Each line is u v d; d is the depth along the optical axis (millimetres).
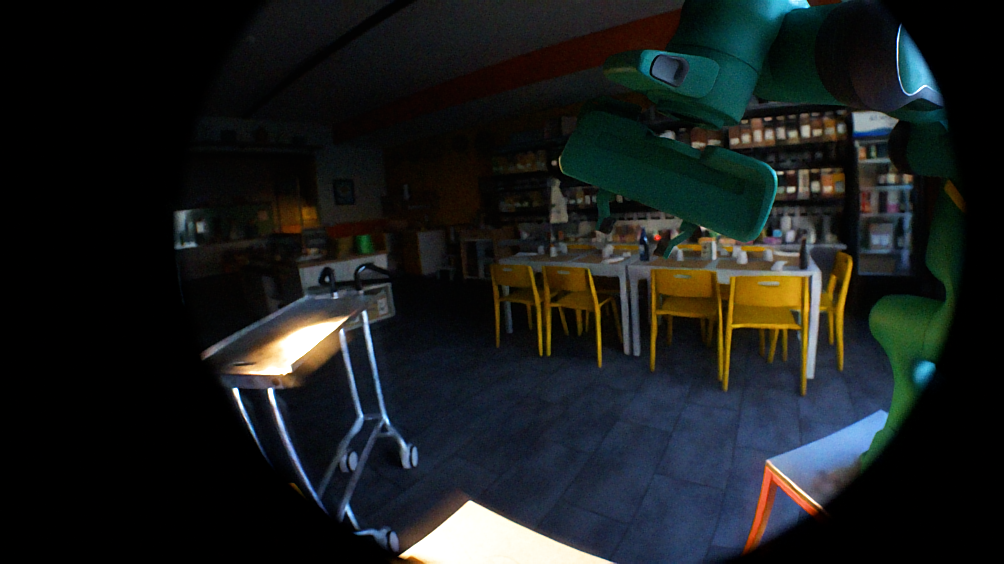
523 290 3030
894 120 2453
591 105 339
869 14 200
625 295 2501
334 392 2117
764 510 616
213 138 4211
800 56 260
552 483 1348
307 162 8665
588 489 1304
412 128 5310
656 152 310
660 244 326
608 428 1709
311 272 2821
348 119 5593
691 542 990
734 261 2348
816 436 1442
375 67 3639
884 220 2983
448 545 425
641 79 258
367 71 3718
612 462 1457
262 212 7841
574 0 2676
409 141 6331
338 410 1904
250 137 4712
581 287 2386
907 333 467
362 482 1320
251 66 3014
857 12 205
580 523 1130
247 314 3893
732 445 1484
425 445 1611
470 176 5676
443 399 2054
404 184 6360
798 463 598
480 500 1257
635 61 244
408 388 2191
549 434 1688
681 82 255
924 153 439
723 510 1118
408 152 6354
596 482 1341
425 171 6219
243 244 7026
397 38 3041
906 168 485
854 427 666
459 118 4959
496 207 5324
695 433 1605
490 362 2556
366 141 5948
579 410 1889
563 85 3822
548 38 3356
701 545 968
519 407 1948
